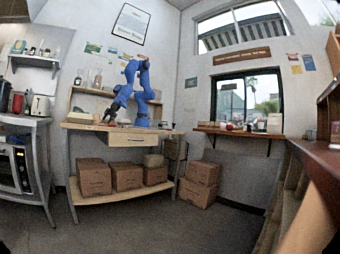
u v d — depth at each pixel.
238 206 1.117
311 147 0.232
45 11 0.668
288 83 0.875
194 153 1.755
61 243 0.355
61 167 1.046
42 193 0.476
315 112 0.623
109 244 0.560
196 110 1.813
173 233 0.811
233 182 1.253
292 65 0.814
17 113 0.543
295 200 0.308
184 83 2.036
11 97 0.609
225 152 1.406
